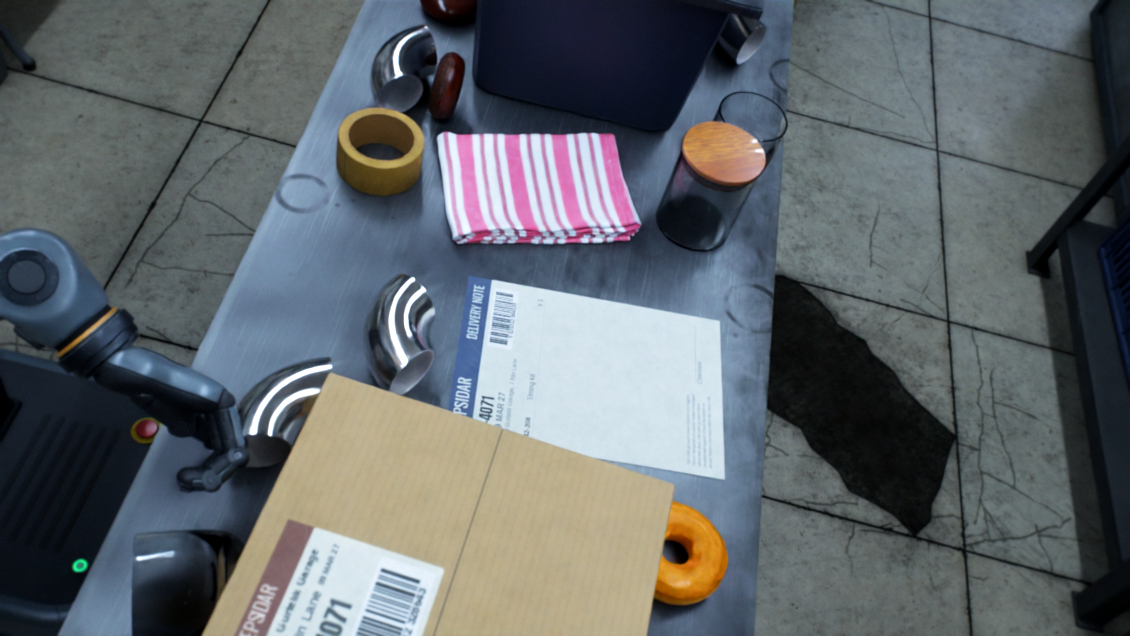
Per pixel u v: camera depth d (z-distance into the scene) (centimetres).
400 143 133.4
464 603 80.4
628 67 136.2
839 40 319.2
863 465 230.8
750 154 127.0
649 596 83.5
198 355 111.7
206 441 96.9
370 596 79.4
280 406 102.9
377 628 78.1
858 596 211.6
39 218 228.4
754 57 158.8
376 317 111.6
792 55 310.8
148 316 219.1
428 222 128.2
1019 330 262.5
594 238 130.9
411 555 81.8
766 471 224.7
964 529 225.6
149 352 89.2
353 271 121.8
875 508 224.4
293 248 122.1
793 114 295.3
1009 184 294.3
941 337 256.4
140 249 228.5
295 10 282.2
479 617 80.0
